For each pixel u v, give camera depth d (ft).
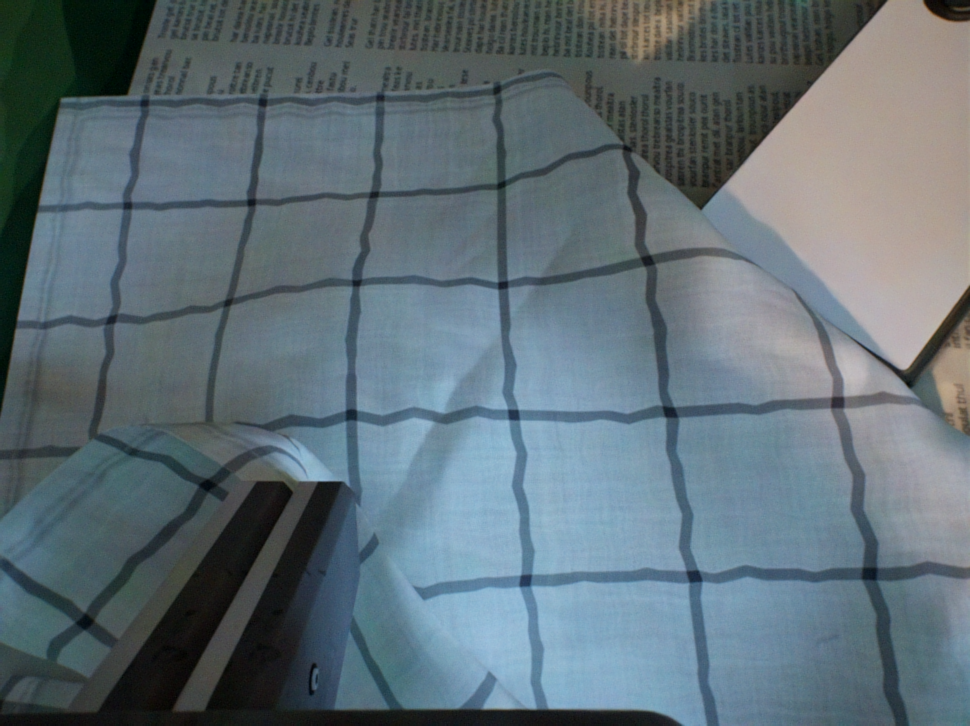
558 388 0.544
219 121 0.709
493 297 0.575
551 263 0.590
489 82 0.718
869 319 0.567
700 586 0.515
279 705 0.236
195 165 0.692
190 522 0.509
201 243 0.658
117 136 0.707
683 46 0.725
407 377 0.531
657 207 0.565
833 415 0.515
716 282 0.534
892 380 0.529
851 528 0.502
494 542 0.504
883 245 0.589
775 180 0.615
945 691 0.466
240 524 0.335
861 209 0.602
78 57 0.748
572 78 0.716
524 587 0.505
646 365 0.548
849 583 0.498
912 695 0.471
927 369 0.598
